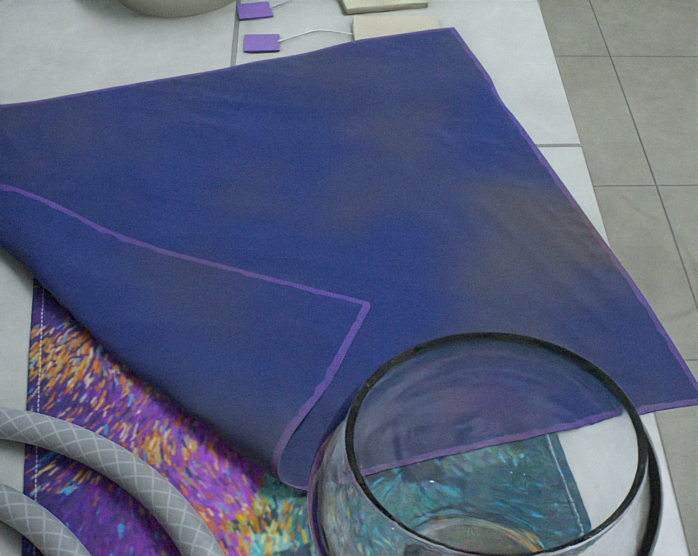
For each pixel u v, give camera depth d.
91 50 0.747
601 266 0.597
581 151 0.668
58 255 0.587
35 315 0.575
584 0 2.343
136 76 0.725
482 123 0.683
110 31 0.763
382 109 0.690
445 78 0.709
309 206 0.630
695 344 1.661
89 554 0.463
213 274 0.592
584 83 2.128
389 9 0.777
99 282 0.577
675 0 2.348
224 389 0.523
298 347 0.556
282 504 0.494
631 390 0.537
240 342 0.557
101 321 0.558
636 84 2.127
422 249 0.605
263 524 0.487
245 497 0.497
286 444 0.515
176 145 0.671
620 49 2.211
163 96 0.707
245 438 0.501
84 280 0.576
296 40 0.752
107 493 0.498
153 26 0.767
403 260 0.599
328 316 0.570
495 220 0.622
